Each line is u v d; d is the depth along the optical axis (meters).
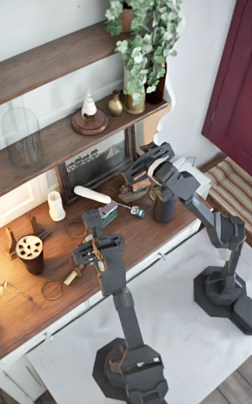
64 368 1.338
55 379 1.317
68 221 1.486
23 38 0.974
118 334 1.412
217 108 1.887
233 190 2.244
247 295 1.512
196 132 2.049
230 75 1.711
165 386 0.934
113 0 0.935
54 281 1.352
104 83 1.297
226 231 1.156
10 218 1.460
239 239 1.132
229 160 2.348
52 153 1.184
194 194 1.038
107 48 1.017
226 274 1.355
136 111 1.280
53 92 1.180
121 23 1.036
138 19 0.927
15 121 1.152
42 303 1.307
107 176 1.581
